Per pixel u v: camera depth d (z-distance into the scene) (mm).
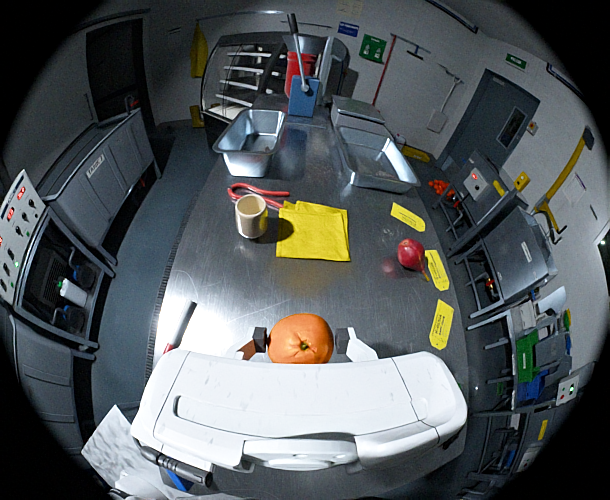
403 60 1564
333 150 677
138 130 1100
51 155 489
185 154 1964
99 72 913
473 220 1429
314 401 85
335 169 609
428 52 1345
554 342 358
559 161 535
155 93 1779
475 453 515
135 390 714
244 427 68
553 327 589
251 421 72
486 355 1135
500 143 1431
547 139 613
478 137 1805
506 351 1120
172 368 93
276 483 160
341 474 181
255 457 54
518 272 874
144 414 54
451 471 466
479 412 809
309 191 533
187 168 1827
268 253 413
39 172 393
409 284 421
